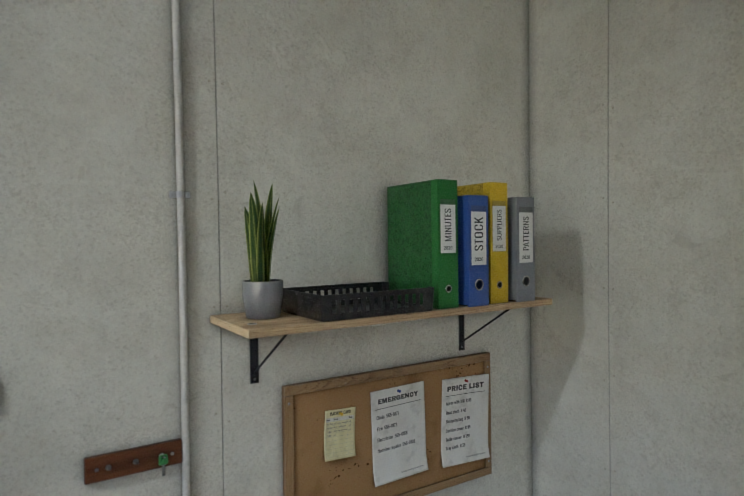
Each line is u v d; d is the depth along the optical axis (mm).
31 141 1258
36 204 1264
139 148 1378
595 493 1917
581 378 1951
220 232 1489
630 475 1805
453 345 1934
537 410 2122
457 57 1928
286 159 1588
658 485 1727
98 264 1332
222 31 1486
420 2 1839
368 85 1734
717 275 1565
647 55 1722
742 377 1519
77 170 1306
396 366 1805
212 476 1486
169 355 1422
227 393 1505
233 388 1513
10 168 1237
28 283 1258
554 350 2047
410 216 1633
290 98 1593
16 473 1251
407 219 1646
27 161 1254
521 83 2099
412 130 1828
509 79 2065
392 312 1427
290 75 1592
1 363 1233
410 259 1638
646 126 1729
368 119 1735
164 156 1410
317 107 1640
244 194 1523
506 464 2080
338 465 1678
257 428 1552
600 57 1859
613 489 1859
